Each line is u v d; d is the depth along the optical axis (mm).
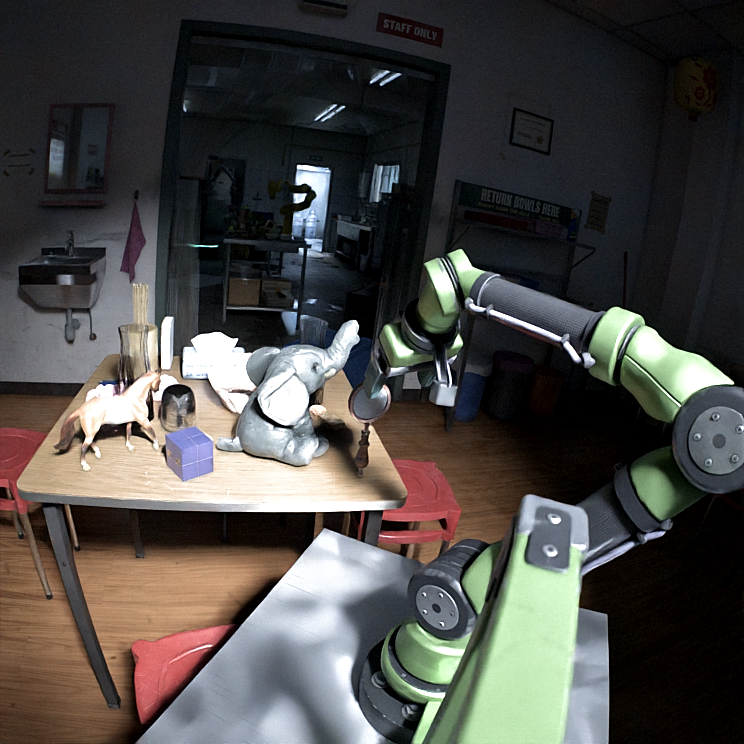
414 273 2934
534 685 112
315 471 897
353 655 606
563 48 2632
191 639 772
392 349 565
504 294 428
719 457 261
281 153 10089
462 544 494
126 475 777
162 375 1146
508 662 120
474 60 2531
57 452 794
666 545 1932
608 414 3514
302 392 867
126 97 2095
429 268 482
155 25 1984
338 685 553
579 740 477
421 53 2438
